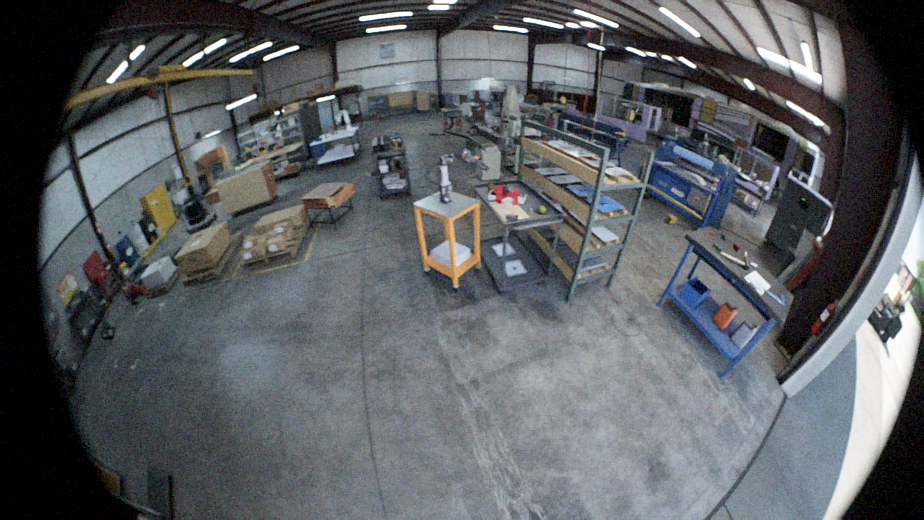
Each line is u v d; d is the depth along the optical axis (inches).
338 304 93.33
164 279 82.75
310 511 32.13
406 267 112.64
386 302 95.45
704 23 134.58
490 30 586.35
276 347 73.13
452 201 89.24
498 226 140.61
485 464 50.30
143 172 112.90
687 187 142.34
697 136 233.48
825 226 104.21
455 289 99.92
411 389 67.45
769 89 137.34
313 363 70.66
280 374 64.70
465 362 75.70
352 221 147.95
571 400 64.00
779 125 205.93
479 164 69.72
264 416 50.99
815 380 36.27
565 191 93.89
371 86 595.04
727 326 66.52
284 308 89.06
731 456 35.55
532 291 100.75
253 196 167.02
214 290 92.67
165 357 50.74
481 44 613.43
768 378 51.04
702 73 387.23
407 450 52.37
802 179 179.48
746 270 54.16
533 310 92.80
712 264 66.68
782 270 85.52
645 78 806.10
